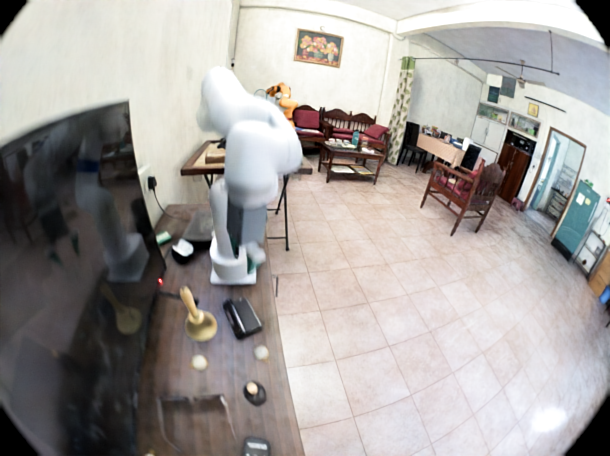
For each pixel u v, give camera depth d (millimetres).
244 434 252
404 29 2480
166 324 424
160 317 435
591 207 1136
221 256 546
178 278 552
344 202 2278
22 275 76
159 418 232
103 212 243
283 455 223
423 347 932
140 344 298
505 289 1280
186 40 782
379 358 894
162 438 196
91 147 197
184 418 251
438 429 518
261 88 3177
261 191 308
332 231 1800
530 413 340
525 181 2973
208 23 1051
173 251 596
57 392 64
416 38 2781
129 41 344
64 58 143
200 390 312
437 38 2702
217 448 214
